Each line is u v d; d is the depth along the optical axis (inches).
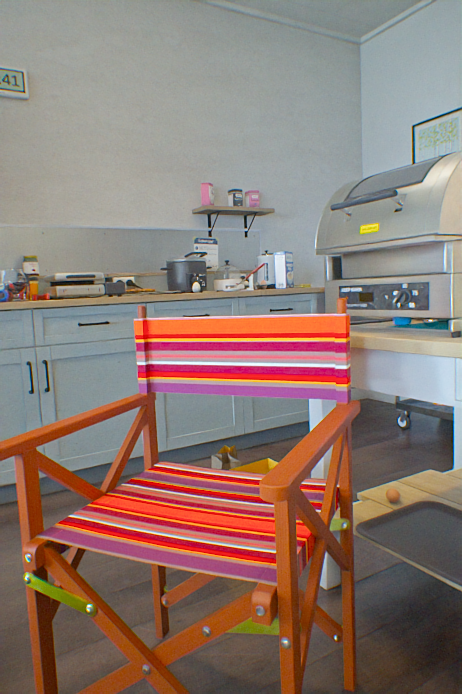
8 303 87.73
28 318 90.04
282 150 141.45
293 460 30.12
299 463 29.56
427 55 134.11
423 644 51.68
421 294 48.17
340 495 44.51
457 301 45.84
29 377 90.79
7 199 107.46
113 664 50.94
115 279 114.32
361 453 110.61
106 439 98.99
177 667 50.13
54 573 37.13
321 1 130.54
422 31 134.69
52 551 37.49
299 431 125.88
